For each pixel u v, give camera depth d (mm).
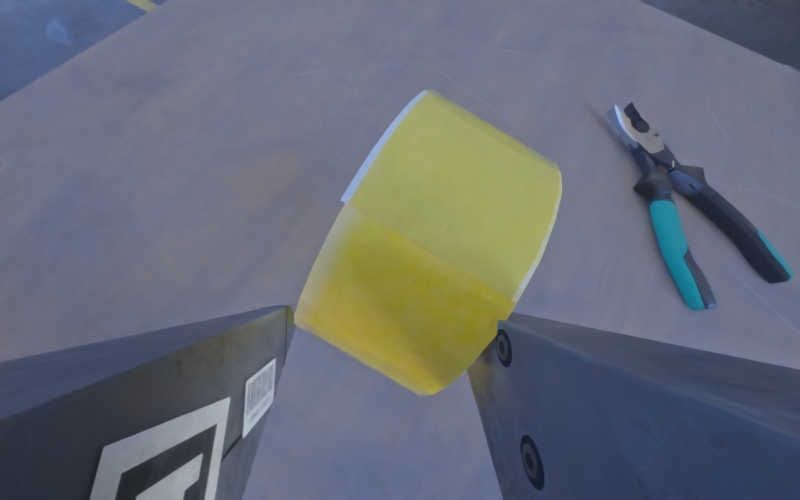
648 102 320
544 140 284
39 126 233
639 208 265
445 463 178
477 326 72
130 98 252
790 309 243
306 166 245
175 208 220
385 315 76
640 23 375
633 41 359
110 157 229
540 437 53
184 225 215
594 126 298
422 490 172
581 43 347
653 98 323
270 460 169
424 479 174
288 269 211
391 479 172
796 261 261
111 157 229
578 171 274
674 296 236
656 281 239
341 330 84
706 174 289
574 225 251
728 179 290
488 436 77
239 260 210
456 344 75
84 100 246
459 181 74
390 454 177
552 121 294
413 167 72
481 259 71
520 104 298
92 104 246
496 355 72
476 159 77
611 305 227
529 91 307
